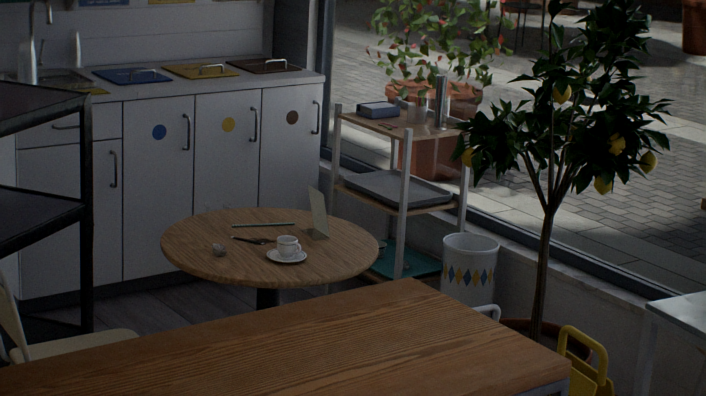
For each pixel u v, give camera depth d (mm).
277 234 3516
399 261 4410
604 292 4028
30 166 4412
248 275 3175
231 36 5412
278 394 1996
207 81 4864
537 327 3777
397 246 4400
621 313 4009
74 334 4026
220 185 4965
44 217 3762
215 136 4882
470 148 3762
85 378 2012
